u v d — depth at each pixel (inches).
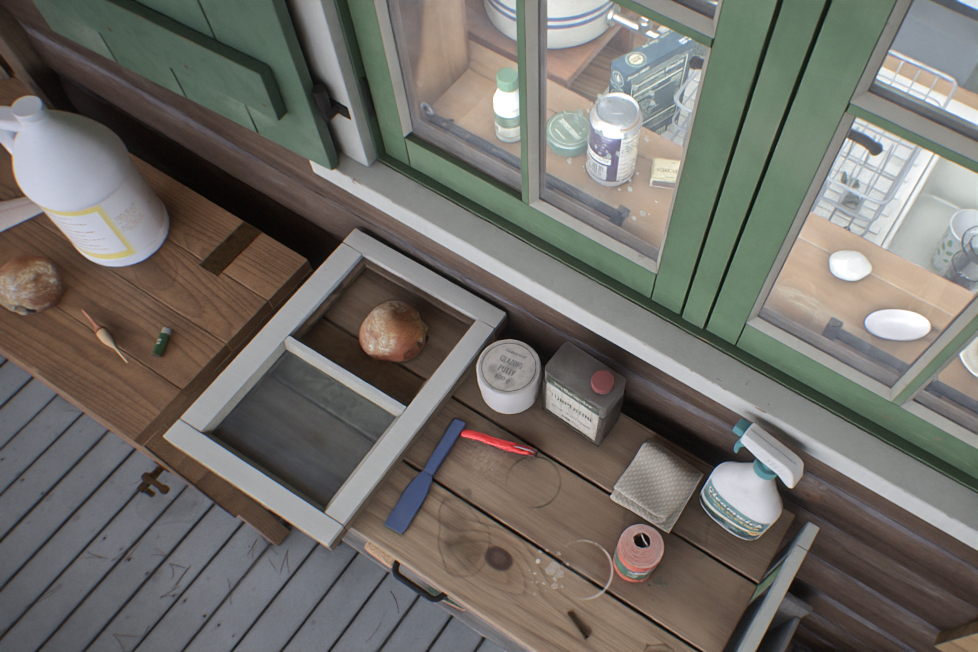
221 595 74.20
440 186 43.81
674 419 50.40
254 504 67.77
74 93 65.78
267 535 73.03
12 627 72.53
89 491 77.98
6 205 55.74
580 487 48.11
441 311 52.99
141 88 57.21
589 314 40.92
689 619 45.01
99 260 53.05
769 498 42.05
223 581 74.76
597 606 45.14
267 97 39.44
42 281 51.69
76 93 65.61
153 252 54.33
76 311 52.91
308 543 76.55
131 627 72.73
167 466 58.37
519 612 44.85
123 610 73.33
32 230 55.50
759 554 46.73
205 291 53.91
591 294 41.32
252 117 43.64
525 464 48.62
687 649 44.31
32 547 75.48
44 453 79.45
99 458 79.43
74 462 79.17
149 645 72.13
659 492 47.76
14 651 71.54
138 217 51.60
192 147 59.86
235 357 53.90
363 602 74.37
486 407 50.14
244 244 55.53
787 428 38.73
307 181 52.97
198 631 72.90
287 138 43.54
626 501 47.61
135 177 50.58
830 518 48.84
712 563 46.41
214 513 77.46
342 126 42.27
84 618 72.94
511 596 45.22
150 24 39.49
